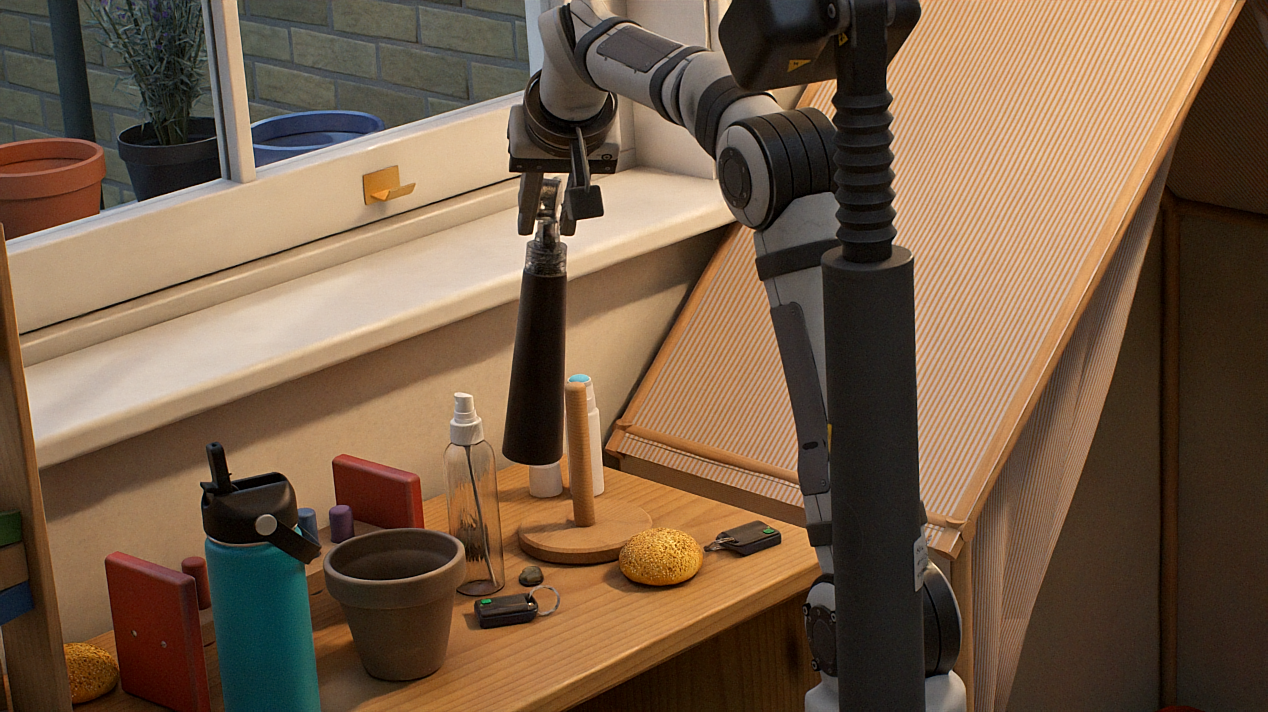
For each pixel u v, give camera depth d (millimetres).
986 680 2577
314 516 2299
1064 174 2630
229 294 2559
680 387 2747
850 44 1524
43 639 2094
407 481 2324
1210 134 3123
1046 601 3376
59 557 2346
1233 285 3368
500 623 2322
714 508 2537
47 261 2433
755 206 1741
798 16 1536
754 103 1778
